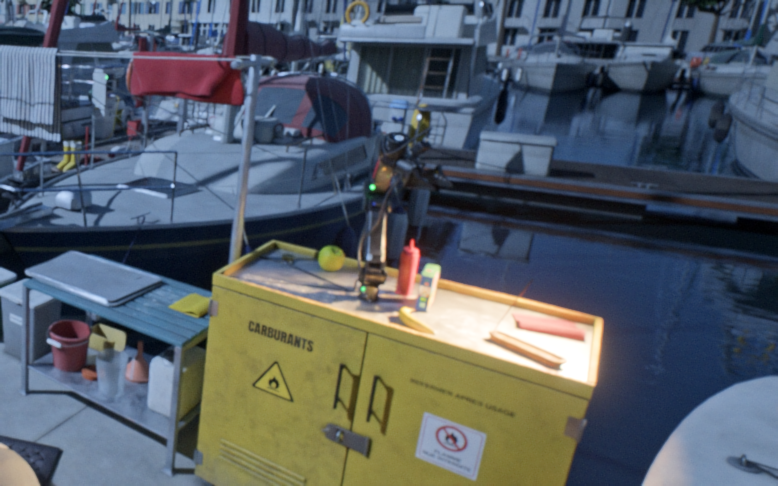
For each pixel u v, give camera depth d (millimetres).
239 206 2544
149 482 2638
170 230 5117
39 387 3322
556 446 1739
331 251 2457
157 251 5205
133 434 2949
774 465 1450
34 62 3344
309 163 6769
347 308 2160
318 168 6886
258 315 2282
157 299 2935
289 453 2299
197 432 2971
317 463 2232
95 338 3363
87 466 2729
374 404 2057
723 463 1466
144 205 5609
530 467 1790
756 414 1605
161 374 2777
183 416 2810
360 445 2107
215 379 2458
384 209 2236
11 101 3507
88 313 3566
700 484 1412
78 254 3433
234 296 2334
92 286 3011
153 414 2831
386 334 1991
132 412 2844
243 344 2346
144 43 9041
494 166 9915
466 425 1883
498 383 1806
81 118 11344
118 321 2731
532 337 1973
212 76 2652
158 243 5155
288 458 2306
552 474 1757
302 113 7838
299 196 5839
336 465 2185
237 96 2649
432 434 1952
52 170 8051
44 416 3075
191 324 2691
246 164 2495
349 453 2145
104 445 2868
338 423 2152
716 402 1679
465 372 1858
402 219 7043
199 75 2708
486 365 1818
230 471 2490
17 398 3221
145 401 2929
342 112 7802
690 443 1548
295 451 2281
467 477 1907
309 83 8147
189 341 2586
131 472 2696
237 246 2587
